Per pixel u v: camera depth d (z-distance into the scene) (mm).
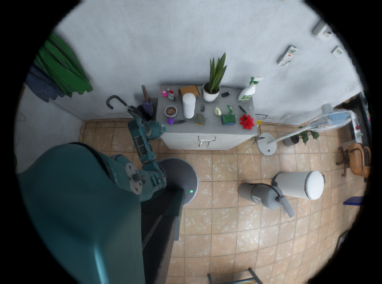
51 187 66
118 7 346
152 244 260
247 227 1411
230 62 725
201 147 1392
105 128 1617
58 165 86
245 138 999
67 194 71
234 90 949
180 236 1364
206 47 624
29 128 690
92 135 1587
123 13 383
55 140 1072
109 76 808
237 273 1247
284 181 1342
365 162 1320
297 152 1659
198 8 400
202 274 1242
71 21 314
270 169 1587
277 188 946
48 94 615
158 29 504
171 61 731
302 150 1670
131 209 102
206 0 360
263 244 1353
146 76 858
